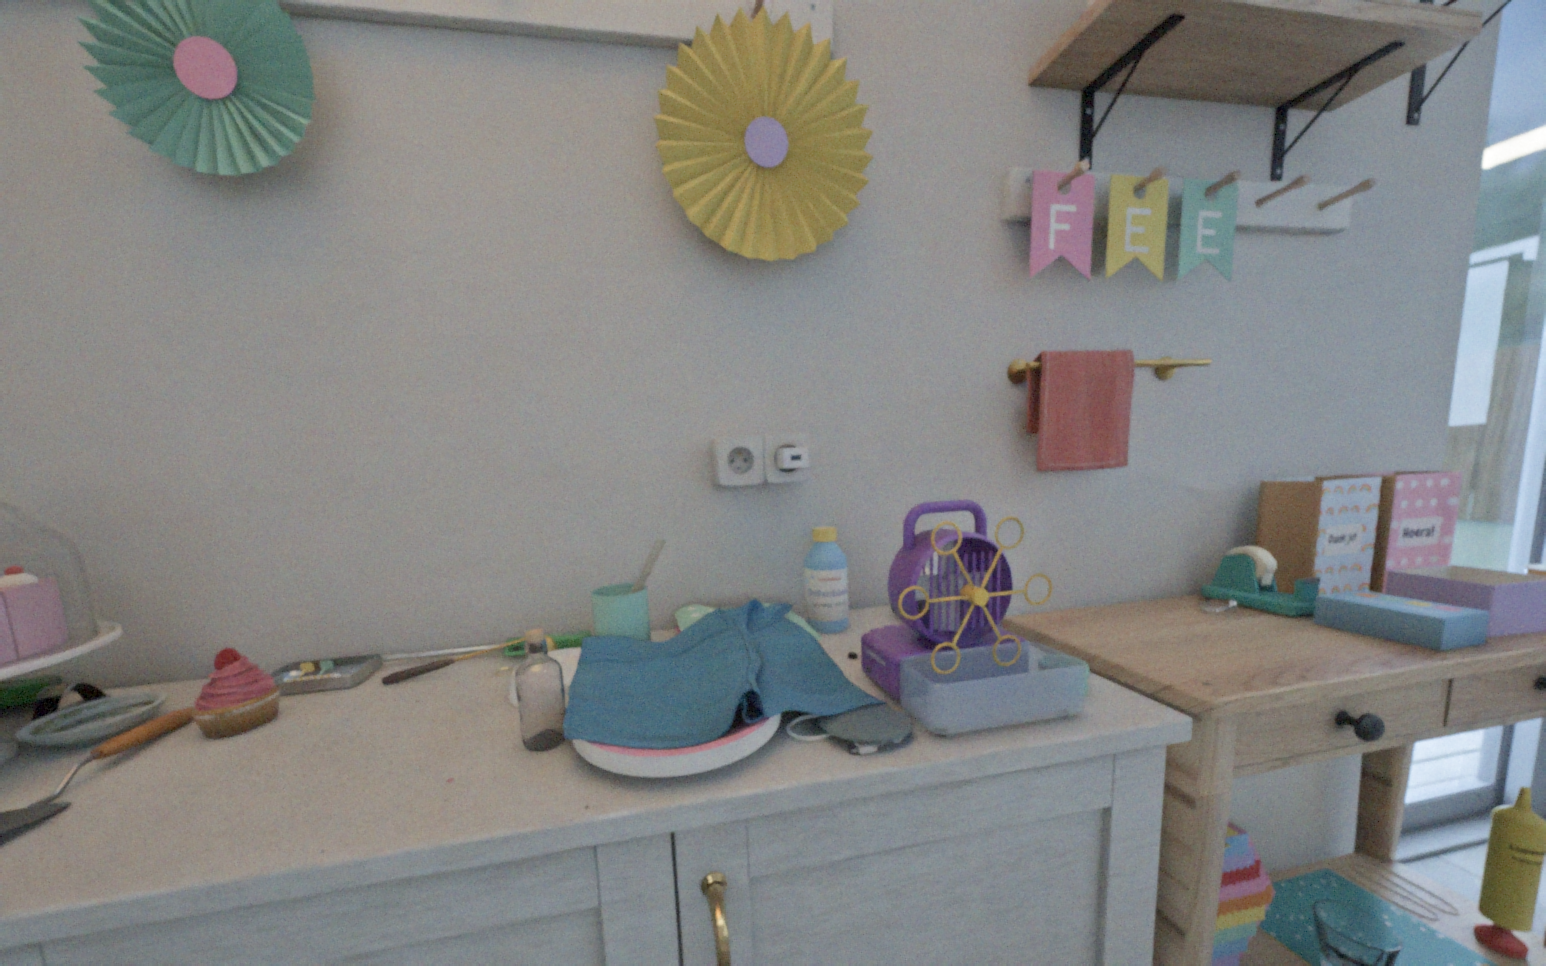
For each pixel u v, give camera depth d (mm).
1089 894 463
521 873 356
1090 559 889
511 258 669
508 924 359
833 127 682
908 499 813
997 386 818
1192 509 916
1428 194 928
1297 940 847
